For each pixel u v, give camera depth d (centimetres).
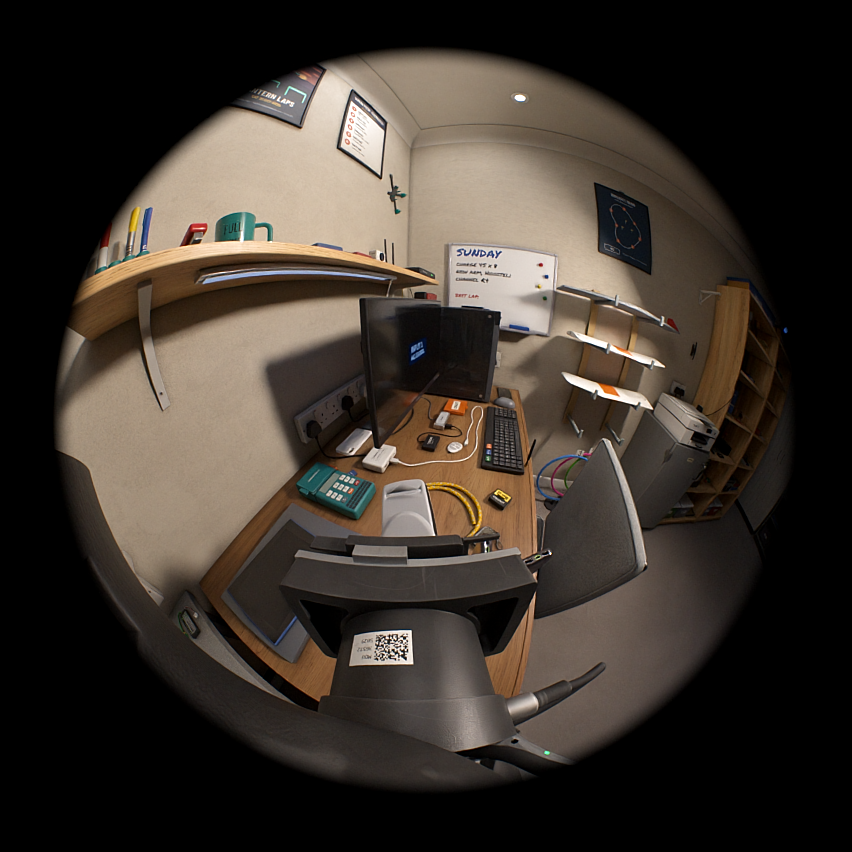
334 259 29.3
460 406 91.7
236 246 12.2
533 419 122.9
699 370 55.9
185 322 18.3
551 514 66.2
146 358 11.5
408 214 81.5
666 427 69.0
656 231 33.0
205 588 19.1
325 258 27.4
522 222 68.5
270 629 17.6
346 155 29.1
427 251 92.0
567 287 67.6
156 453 16.0
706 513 61.3
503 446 66.9
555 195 52.0
